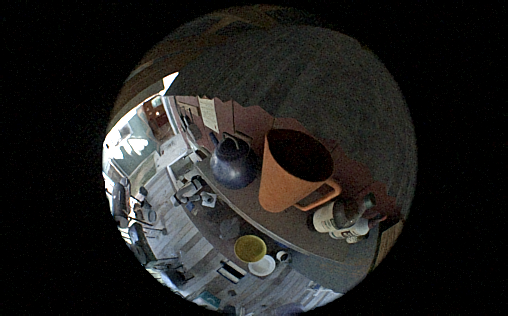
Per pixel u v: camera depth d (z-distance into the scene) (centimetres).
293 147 22.0
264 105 14.3
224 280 64.9
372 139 7.7
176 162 116.7
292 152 23.2
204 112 52.1
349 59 7.3
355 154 9.4
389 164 5.8
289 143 21.3
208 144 82.5
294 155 23.7
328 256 16.4
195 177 99.7
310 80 11.8
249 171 30.0
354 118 9.4
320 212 21.2
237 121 39.3
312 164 20.4
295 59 12.8
